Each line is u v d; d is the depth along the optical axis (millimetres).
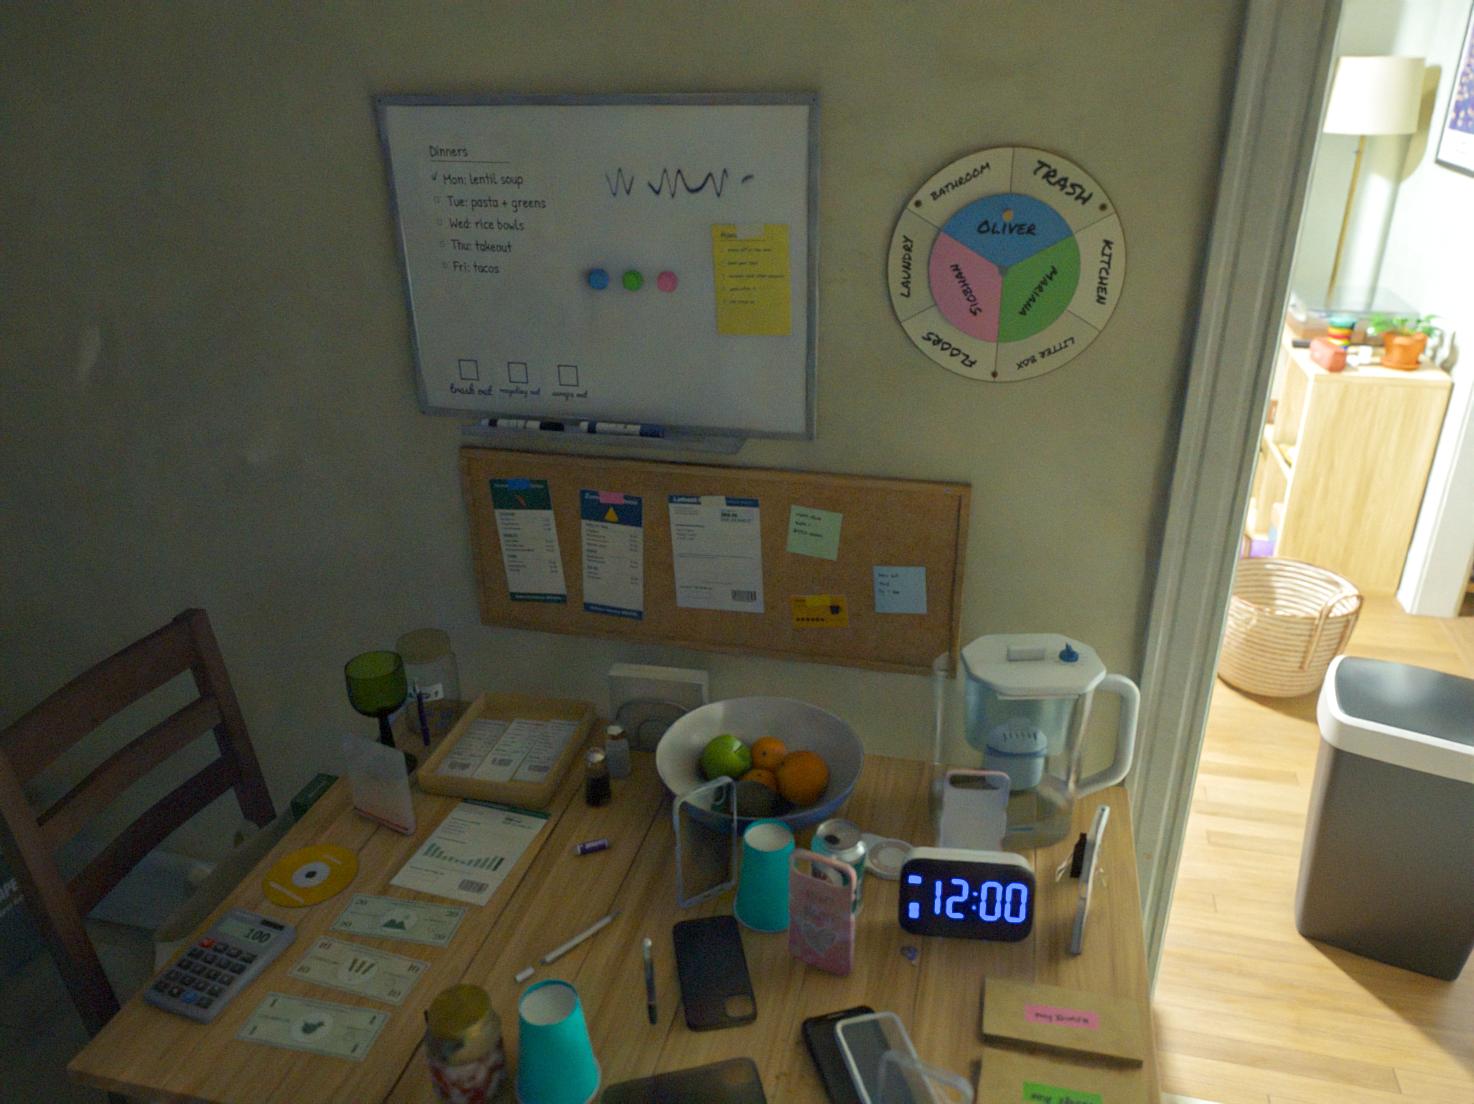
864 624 1673
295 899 1417
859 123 1391
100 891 1554
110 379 1843
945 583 1612
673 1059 1189
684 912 1387
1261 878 2496
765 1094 1148
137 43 1583
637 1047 1204
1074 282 1397
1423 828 2092
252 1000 1271
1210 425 1422
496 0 1436
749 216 1462
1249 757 2909
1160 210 1348
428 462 1758
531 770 1644
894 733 1755
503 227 1552
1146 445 1470
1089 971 1291
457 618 1874
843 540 1623
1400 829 2115
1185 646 1556
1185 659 1564
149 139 1641
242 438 1827
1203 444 1436
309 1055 1201
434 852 1495
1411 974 2239
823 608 1677
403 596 1882
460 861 1478
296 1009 1257
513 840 1515
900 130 1382
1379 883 2185
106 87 1623
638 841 1510
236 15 1530
